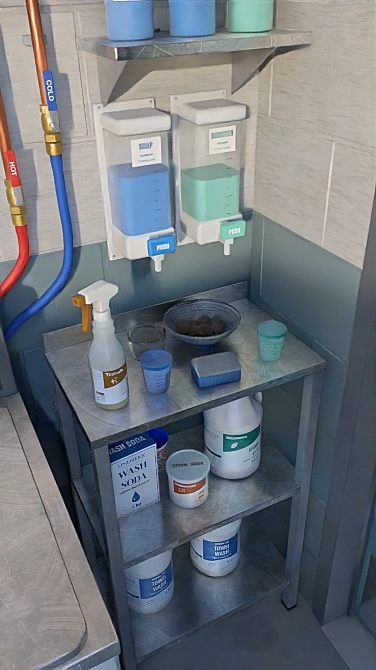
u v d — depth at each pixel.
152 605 1.558
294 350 1.295
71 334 1.320
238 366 1.188
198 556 1.648
